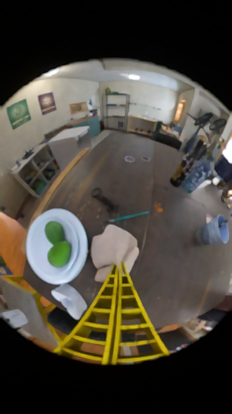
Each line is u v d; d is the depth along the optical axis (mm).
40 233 271
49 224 243
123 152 546
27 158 885
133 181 427
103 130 2998
